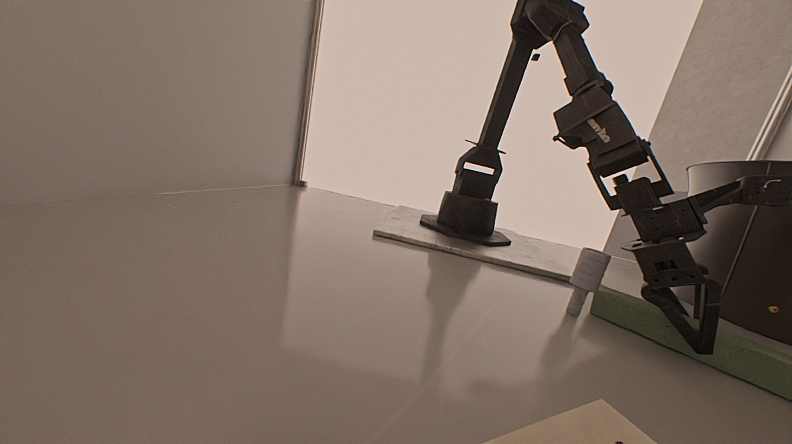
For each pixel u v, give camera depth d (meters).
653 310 0.266
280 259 0.272
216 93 0.470
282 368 0.141
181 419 0.106
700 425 0.164
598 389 0.178
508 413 0.143
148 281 0.190
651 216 0.266
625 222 2.477
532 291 0.335
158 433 0.100
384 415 0.127
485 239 0.502
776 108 0.608
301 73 0.715
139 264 0.209
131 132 0.354
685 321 0.238
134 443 0.095
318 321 0.187
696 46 2.149
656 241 0.263
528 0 0.415
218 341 0.150
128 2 0.318
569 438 0.135
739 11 1.867
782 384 0.211
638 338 0.266
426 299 0.253
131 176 0.366
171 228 0.291
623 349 0.238
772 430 0.173
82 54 0.290
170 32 0.372
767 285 0.345
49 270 0.178
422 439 0.119
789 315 0.332
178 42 0.386
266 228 0.357
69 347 0.127
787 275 0.331
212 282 0.206
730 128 1.757
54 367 0.116
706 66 2.025
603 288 0.305
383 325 0.198
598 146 0.299
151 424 0.102
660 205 0.261
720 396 0.198
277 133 0.672
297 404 0.123
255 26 0.521
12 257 0.183
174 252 0.240
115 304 0.161
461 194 0.548
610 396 0.173
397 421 0.125
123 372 0.120
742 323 0.367
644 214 0.270
